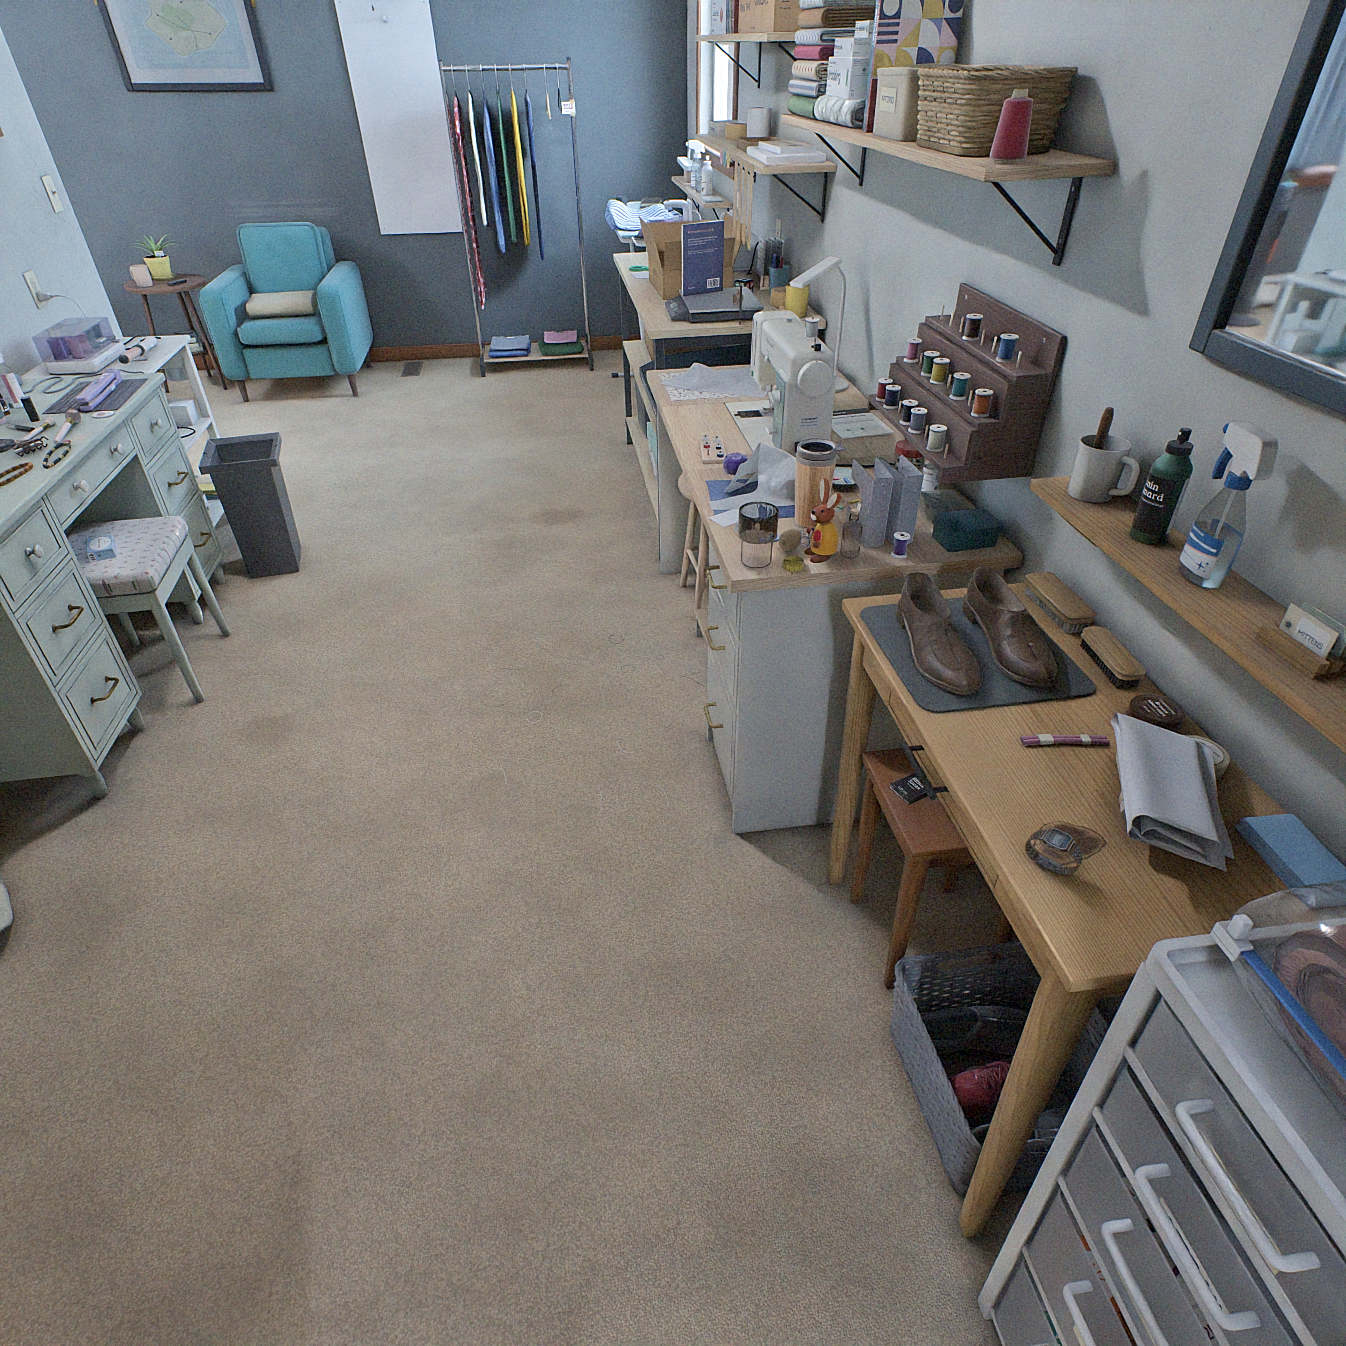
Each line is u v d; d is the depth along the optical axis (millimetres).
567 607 3078
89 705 2254
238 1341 1353
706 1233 1456
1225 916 1037
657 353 2884
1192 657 1340
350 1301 1390
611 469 4079
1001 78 1432
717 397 2614
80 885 2086
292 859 2138
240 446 3226
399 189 4997
